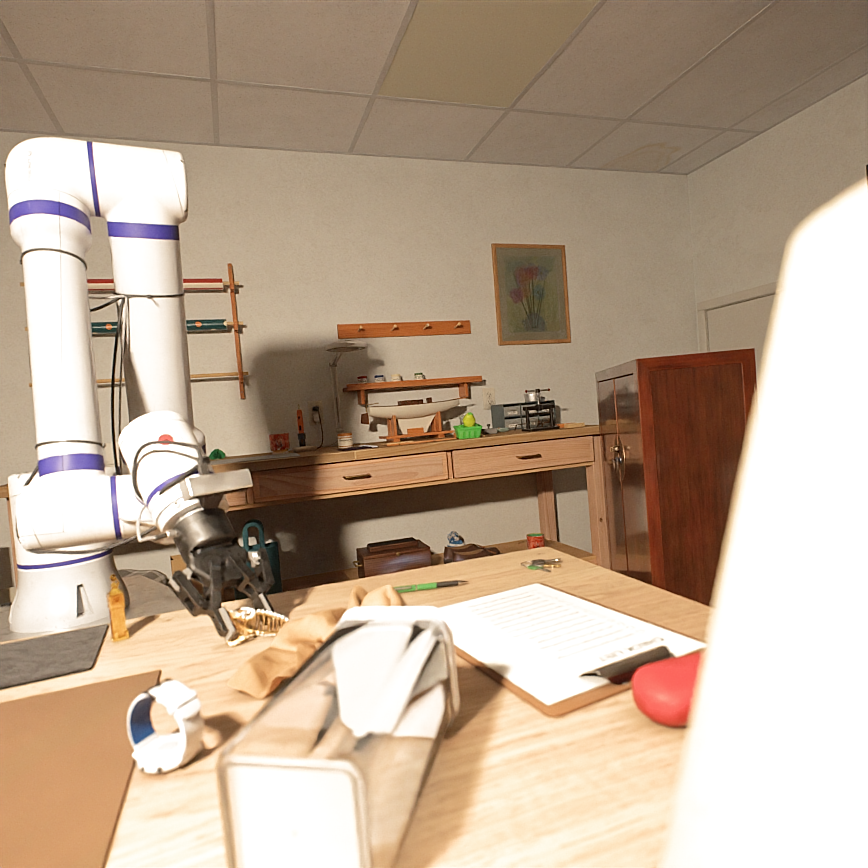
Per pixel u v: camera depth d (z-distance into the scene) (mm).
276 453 2566
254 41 2018
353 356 2939
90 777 483
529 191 3249
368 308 2961
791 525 124
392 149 2912
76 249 971
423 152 2975
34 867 387
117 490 899
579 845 368
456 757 471
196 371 2704
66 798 458
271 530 2817
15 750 537
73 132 2513
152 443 802
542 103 2593
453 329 3091
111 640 812
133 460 819
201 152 2704
